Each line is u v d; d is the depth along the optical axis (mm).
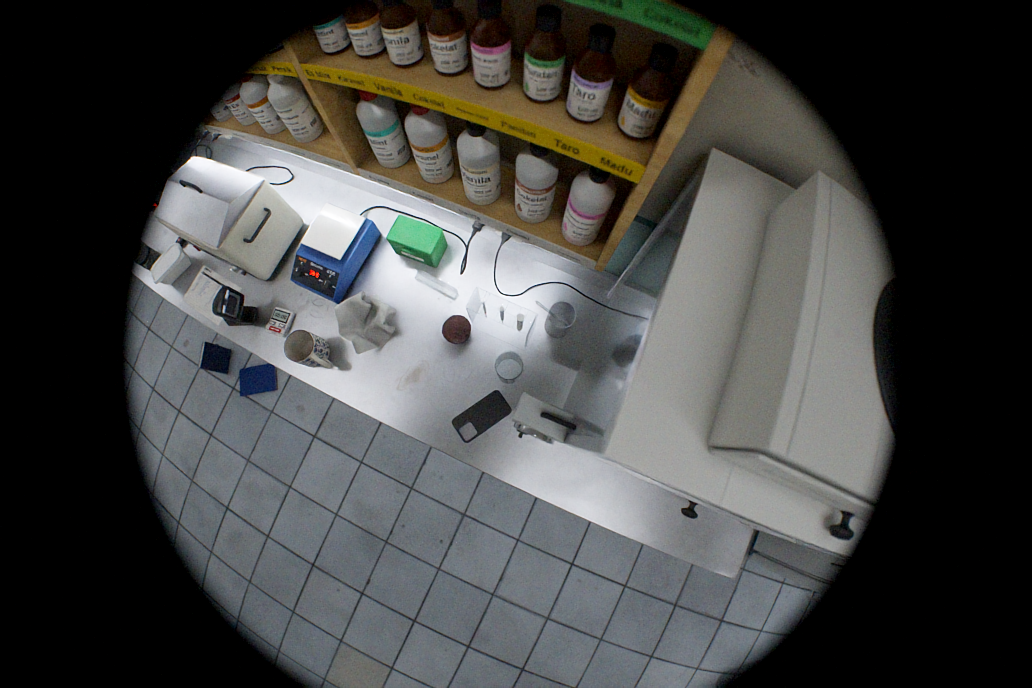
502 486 1714
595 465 877
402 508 1684
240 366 1819
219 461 1706
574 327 953
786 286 324
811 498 337
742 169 433
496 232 898
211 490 1671
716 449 338
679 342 379
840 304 289
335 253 884
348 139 616
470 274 981
